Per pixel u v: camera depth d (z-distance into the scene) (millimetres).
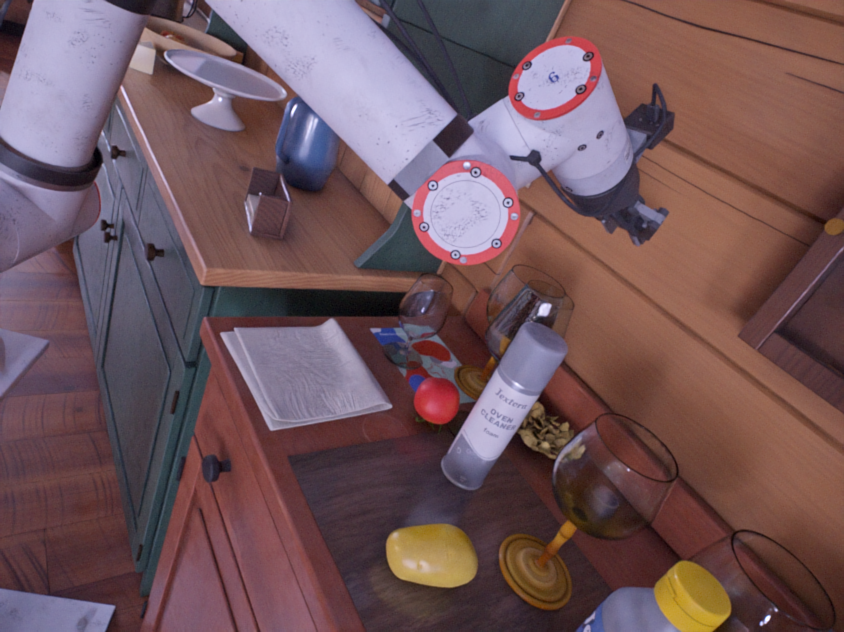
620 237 802
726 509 686
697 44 718
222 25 1816
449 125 399
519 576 571
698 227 715
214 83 1190
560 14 873
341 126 402
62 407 1577
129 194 1269
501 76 892
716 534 672
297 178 1172
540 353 563
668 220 746
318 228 1065
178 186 982
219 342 709
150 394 1114
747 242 669
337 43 372
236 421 641
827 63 607
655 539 722
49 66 531
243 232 935
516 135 479
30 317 1810
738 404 676
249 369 683
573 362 864
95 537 1317
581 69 450
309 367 731
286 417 636
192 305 889
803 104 625
